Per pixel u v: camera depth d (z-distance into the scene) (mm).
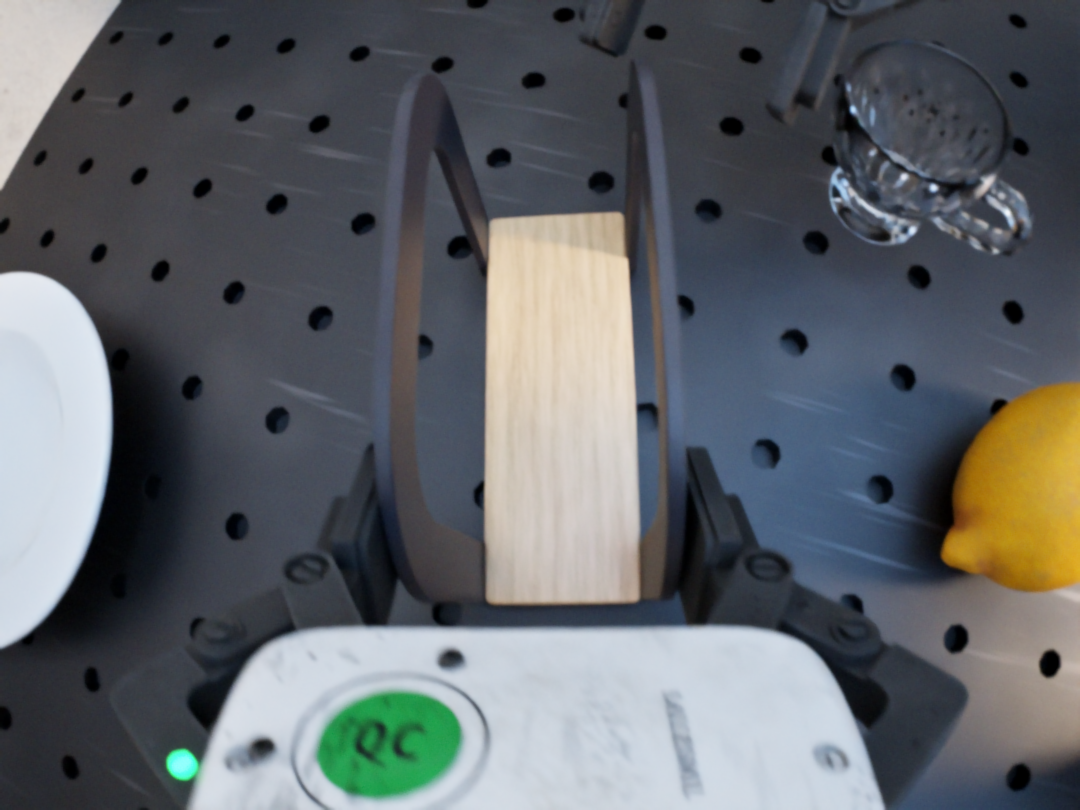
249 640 127
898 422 281
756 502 279
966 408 279
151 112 373
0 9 328
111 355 330
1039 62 321
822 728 92
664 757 88
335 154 345
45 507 296
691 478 164
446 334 312
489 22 359
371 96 353
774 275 303
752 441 286
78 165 370
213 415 315
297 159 347
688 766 86
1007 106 315
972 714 245
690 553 160
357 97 354
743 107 328
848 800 80
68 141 378
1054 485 203
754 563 139
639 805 80
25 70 361
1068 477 201
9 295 301
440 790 83
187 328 328
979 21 332
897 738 105
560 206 323
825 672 104
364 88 355
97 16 399
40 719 284
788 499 278
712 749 89
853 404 285
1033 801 231
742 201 314
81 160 371
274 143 352
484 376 305
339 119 351
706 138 325
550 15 356
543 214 323
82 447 273
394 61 358
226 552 297
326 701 98
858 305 296
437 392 306
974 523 227
